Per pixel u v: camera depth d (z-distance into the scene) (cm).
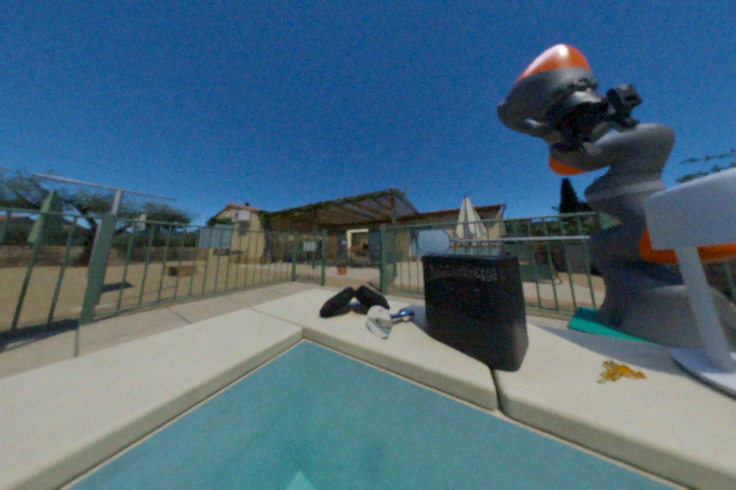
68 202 474.7
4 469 12.0
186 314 133.6
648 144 43.6
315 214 461.0
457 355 24.5
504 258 23.2
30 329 109.7
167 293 199.1
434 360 23.5
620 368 21.5
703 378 19.3
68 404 17.1
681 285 41.0
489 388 19.1
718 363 20.1
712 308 20.6
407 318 35.2
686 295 39.6
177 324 115.8
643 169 44.7
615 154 48.0
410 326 33.8
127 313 136.7
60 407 16.7
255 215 612.8
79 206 494.6
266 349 27.2
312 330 33.4
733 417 15.4
